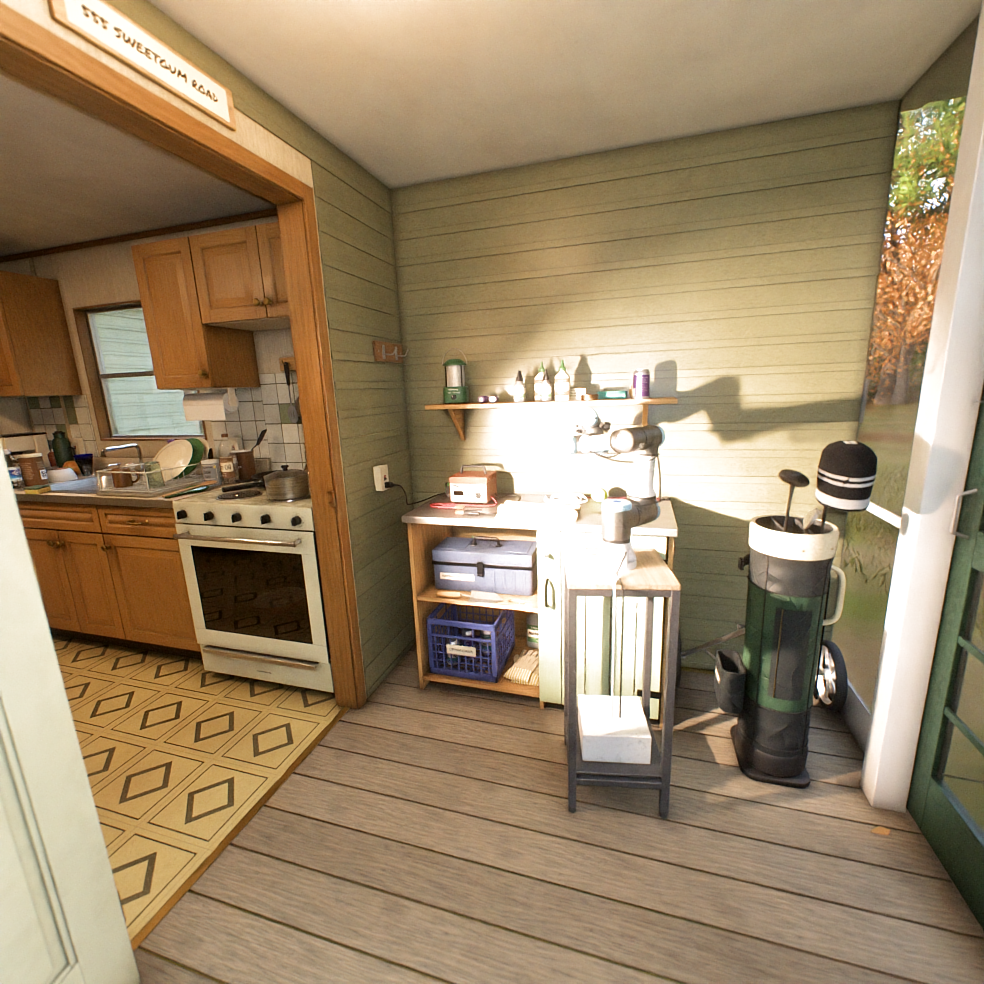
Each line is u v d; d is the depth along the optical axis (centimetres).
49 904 93.2
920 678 140.9
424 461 248.6
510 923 123.7
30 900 89.1
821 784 162.4
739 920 122.4
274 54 132.6
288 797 165.0
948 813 130.8
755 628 159.1
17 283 276.0
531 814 155.0
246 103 141.7
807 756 174.6
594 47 134.5
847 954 114.4
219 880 137.4
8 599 86.0
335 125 168.8
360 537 207.6
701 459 209.2
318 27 123.5
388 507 229.7
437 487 249.7
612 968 113.4
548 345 217.6
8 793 86.3
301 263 171.0
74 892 97.2
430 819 154.5
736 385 199.0
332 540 193.6
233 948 120.3
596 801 158.9
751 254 187.3
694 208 189.8
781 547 146.4
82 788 99.4
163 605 241.5
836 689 187.0
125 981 108.8
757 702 162.3
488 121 169.8
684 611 226.0
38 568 264.6
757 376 196.1
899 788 149.4
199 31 123.4
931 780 138.5
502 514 194.4
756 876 133.1
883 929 119.3
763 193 182.2
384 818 155.5
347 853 144.1
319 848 146.0
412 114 163.8
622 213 197.5
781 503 203.5
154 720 207.2
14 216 239.4
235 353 251.2
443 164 200.9
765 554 150.9
